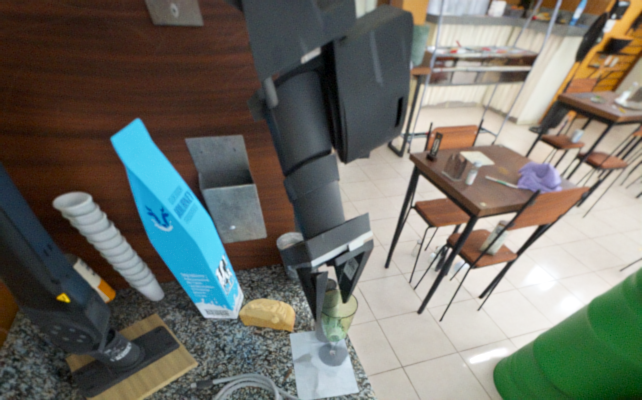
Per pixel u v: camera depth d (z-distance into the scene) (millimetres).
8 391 312
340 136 185
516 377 1293
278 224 476
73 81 266
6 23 228
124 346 355
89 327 288
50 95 270
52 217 363
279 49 131
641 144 3758
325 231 217
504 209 1061
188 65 280
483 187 1125
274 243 509
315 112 167
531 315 1764
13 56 243
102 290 430
